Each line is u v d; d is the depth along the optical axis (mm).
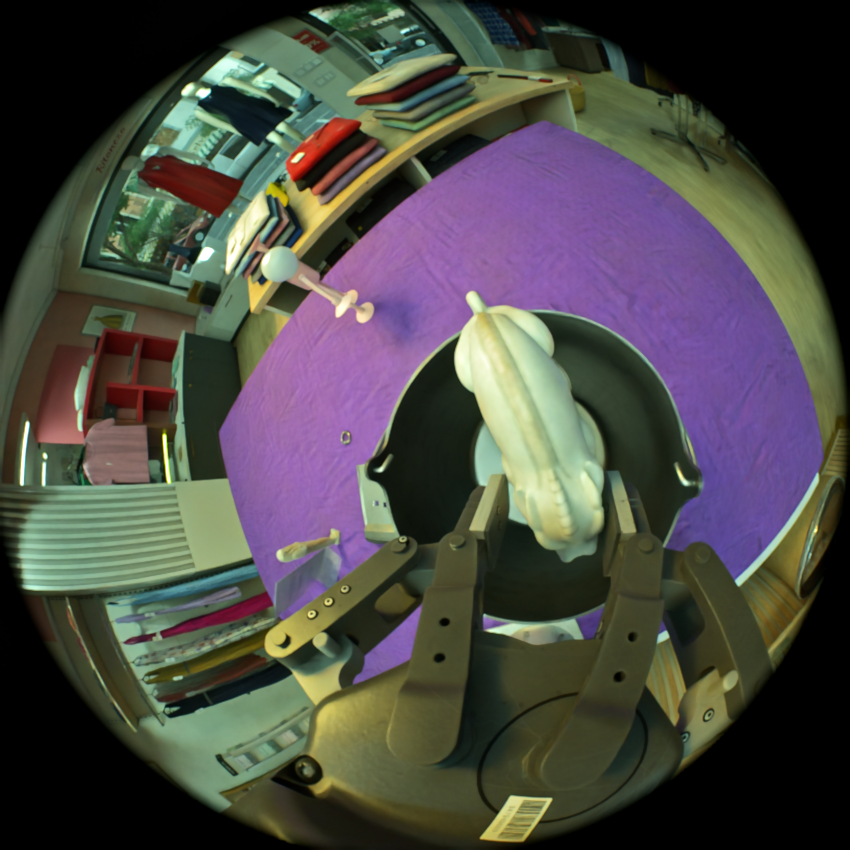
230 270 610
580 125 777
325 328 706
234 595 1273
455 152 644
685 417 297
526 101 430
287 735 806
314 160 438
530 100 410
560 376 83
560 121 435
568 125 428
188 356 1914
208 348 2174
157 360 1912
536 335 93
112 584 574
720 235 185
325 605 63
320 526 690
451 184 522
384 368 596
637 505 69
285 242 656
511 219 451
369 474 290
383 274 612
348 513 637
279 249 394
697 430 283
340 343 671
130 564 773
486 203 477
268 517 835
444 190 533
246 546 1556
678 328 297
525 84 269
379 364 603
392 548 80
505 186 451
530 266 437
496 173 460
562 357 295
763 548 147
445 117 414
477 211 489
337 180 545
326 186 536
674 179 533
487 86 335
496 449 465
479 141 597
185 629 853
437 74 242
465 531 81
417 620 533
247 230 560
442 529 354
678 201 231
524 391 76
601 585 210
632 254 329
